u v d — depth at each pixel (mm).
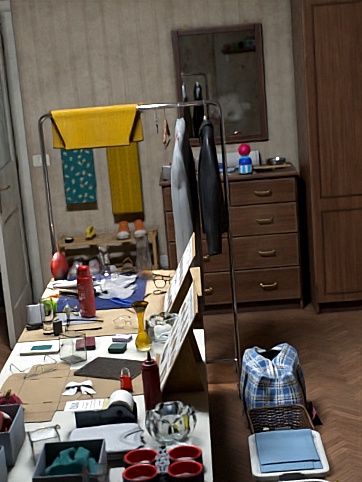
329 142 5927
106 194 6664
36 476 2342
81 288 3919
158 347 3503
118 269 6630
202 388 3042
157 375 2840
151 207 6682
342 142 5926
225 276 6286
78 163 6530
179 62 6425
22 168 6610
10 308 5924
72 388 3123
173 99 6510
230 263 4938
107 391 3099
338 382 5007
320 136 5919
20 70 6475
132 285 4388
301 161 6401
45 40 6428
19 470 2581
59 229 6725
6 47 6427
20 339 3740
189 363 3023
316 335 5789
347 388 4915
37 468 2363
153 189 6653
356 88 5850
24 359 3496
